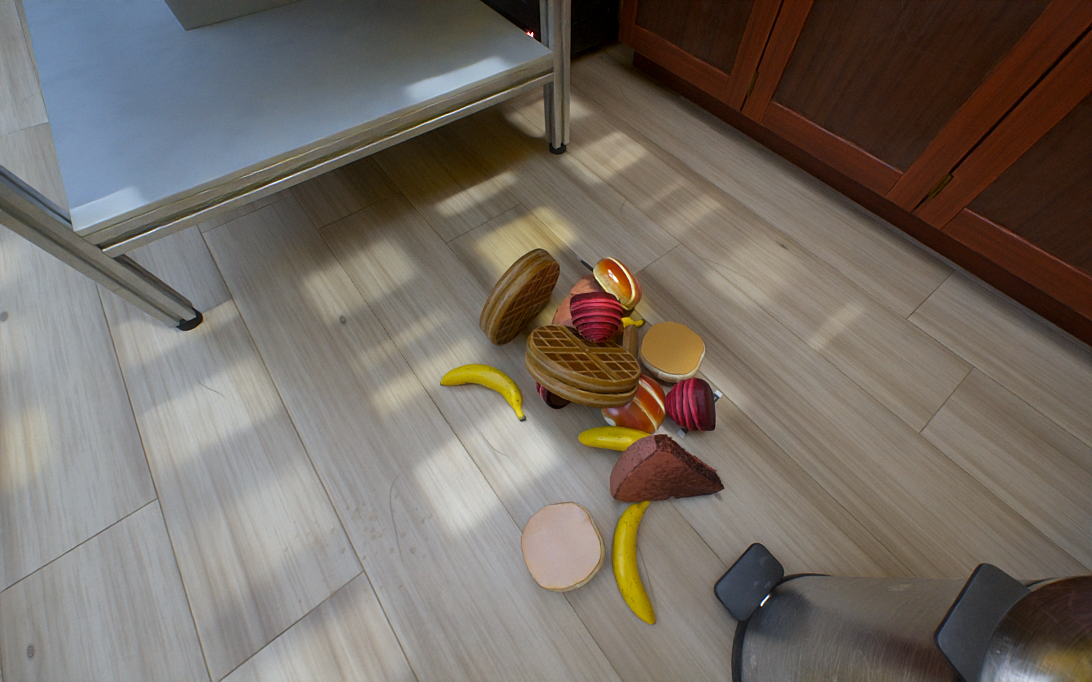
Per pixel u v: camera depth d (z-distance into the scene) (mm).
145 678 500
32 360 713
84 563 560
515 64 776
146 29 827
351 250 847
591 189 948
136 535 578
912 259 852
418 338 744
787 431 664
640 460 528
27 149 997
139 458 631
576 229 884
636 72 1204
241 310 770
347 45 805
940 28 645
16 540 573
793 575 544
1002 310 790
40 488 608
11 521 585
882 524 596
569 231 881
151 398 681
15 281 798
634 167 989
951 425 673
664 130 1064
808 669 367
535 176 969
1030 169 652
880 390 702
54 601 538
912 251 863
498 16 872
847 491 618
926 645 272
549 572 518
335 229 876
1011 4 578
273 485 614
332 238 863
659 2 992
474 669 508
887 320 775
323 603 540
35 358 715
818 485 623
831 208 925
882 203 892
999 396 699
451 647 519
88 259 591
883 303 795
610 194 941
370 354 726
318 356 723
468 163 989
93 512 592
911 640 285
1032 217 680
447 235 871
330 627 527
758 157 1013
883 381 711
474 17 869
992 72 623
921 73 691
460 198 928
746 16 857
